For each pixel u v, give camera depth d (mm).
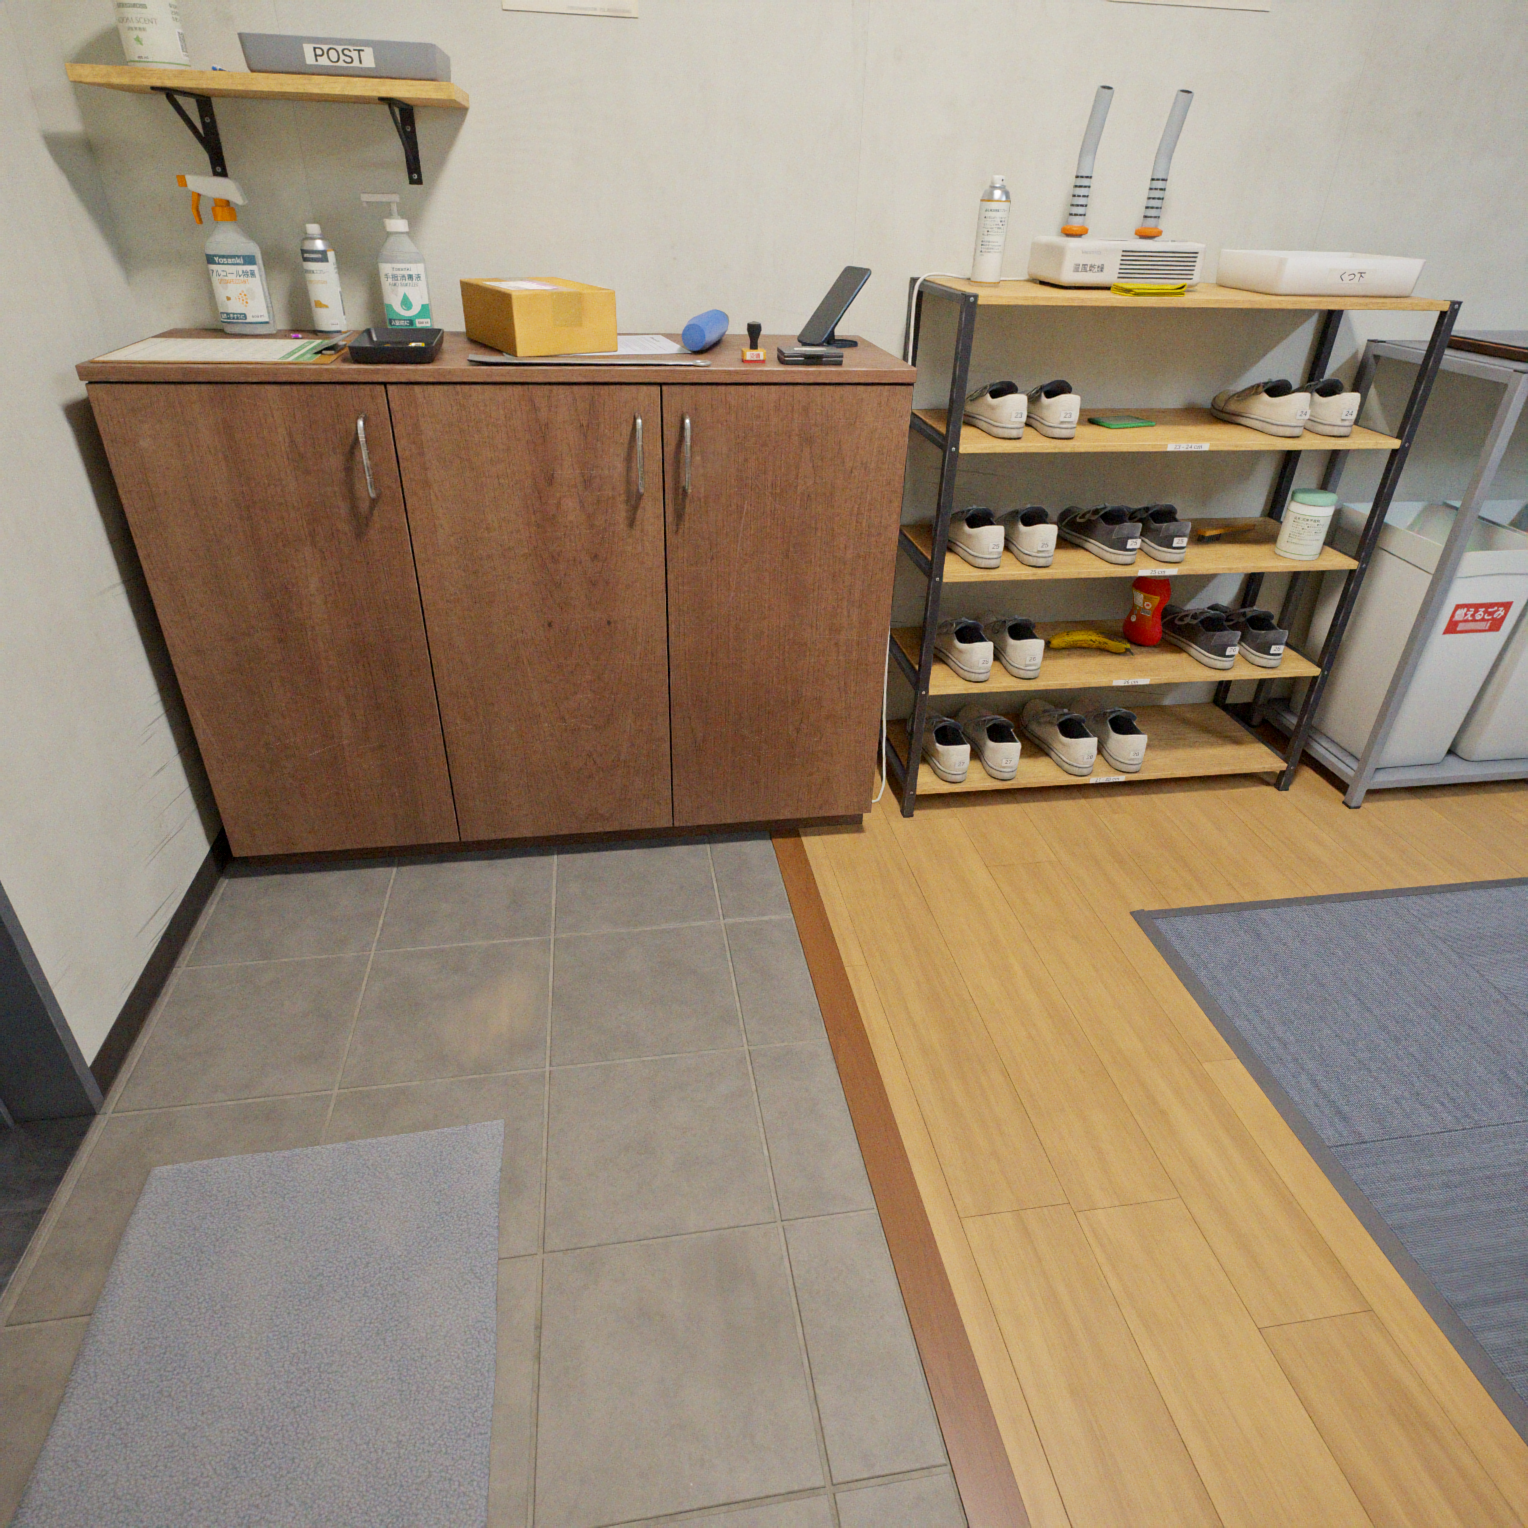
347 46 1348
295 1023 1518
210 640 1567
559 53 1558
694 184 1681
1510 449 2205
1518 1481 1023
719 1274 1190
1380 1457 1039
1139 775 2111
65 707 1354
